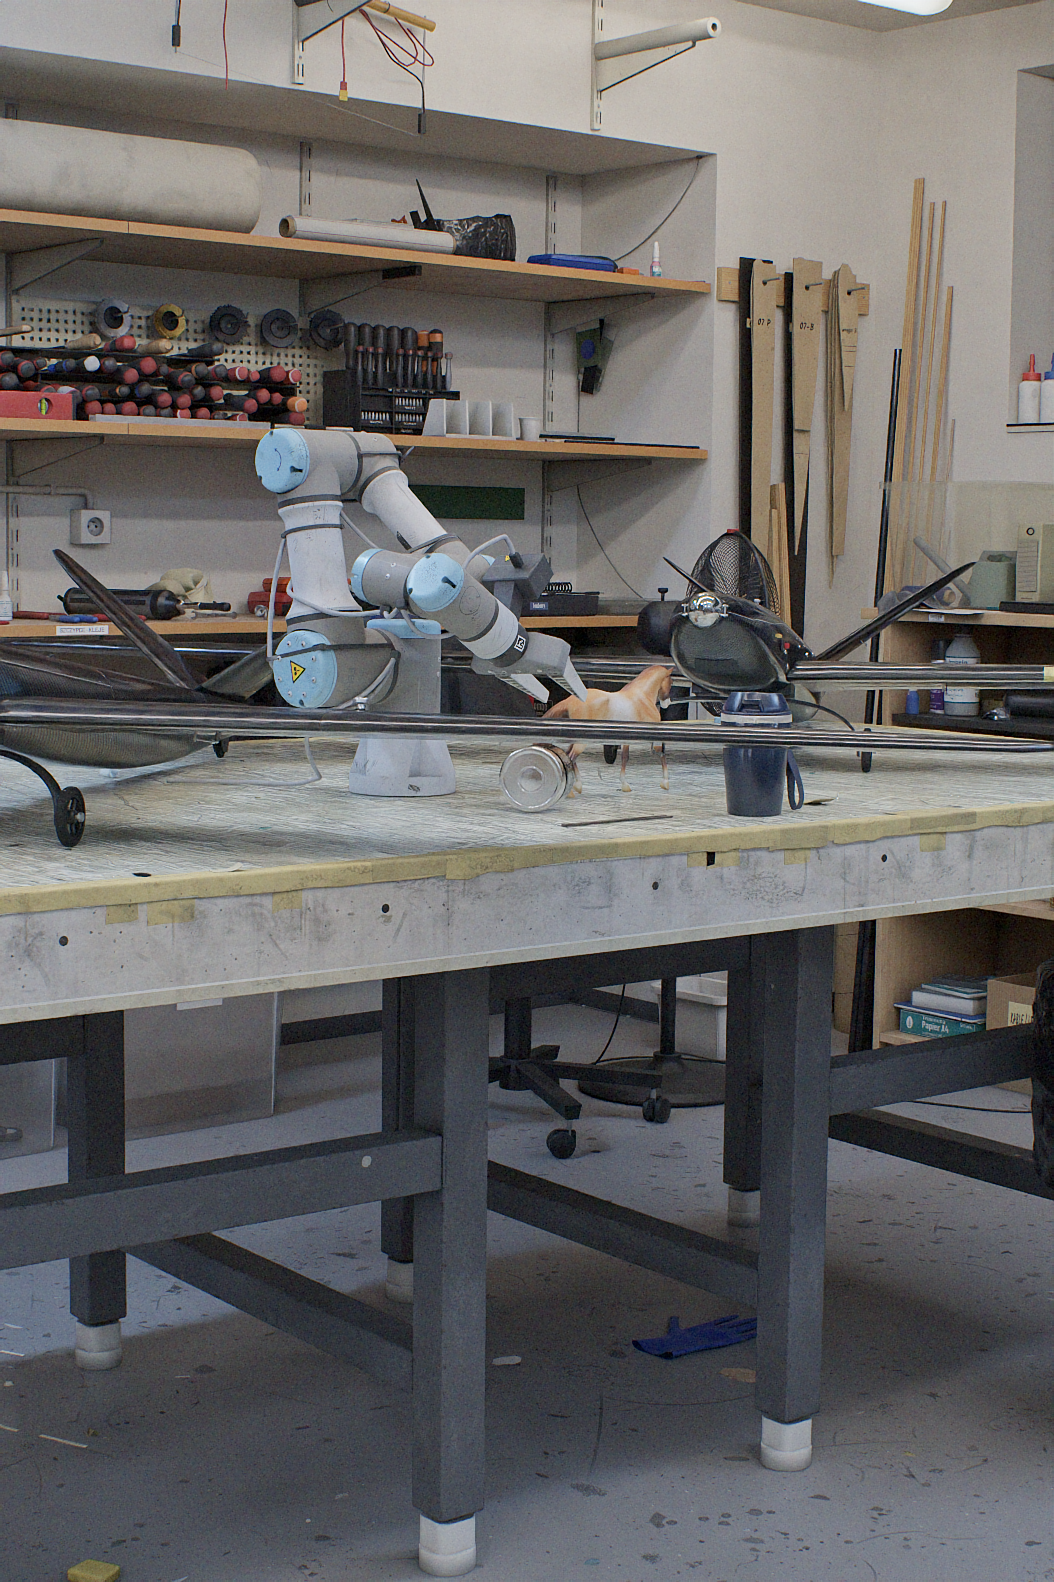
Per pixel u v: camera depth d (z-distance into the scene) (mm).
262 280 5288
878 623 4129
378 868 2285
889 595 5277
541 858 2404
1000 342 5563
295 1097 4984
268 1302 2926
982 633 5477
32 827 2522
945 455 5710
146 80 4669
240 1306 2980
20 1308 3589
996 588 5304
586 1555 2737
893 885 2721
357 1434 3103
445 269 5101
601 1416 3180
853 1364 3393
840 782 3113
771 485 5672
